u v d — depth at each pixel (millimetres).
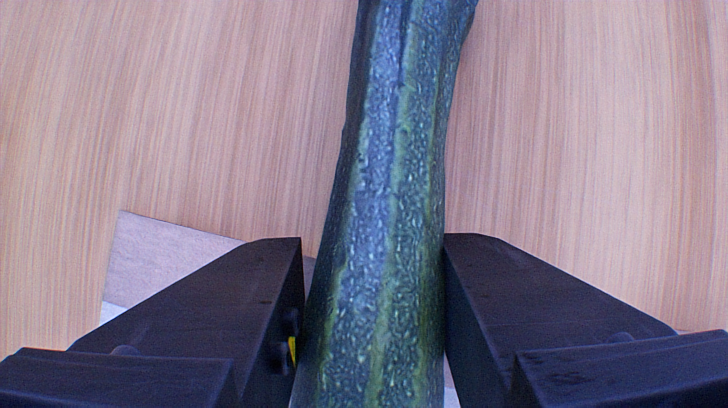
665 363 53
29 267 147
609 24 153
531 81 152
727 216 150
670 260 149
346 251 113
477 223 149
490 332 78
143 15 153
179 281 103
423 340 110
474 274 102
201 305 91
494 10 153
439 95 117
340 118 151
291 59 152
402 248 111
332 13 153
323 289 115
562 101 151
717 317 148
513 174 150
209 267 111
